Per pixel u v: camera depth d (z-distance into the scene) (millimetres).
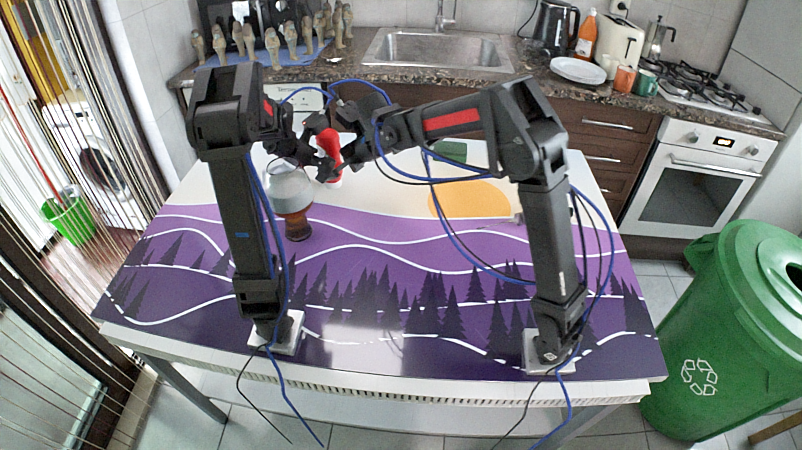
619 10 1339
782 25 986
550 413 1006
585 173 1006
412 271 754
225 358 605
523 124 410
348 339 641
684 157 1182
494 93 407
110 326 631
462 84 1141
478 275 745
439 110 516
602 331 636
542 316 521
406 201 911
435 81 1146
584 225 849
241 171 459
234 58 1339
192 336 629
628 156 1279
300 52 1338
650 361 579
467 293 713
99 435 996
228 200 476
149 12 1051
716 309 810
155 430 1120
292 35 1199
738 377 751
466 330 653
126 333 623
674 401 988
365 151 725
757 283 719
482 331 650
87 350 994
